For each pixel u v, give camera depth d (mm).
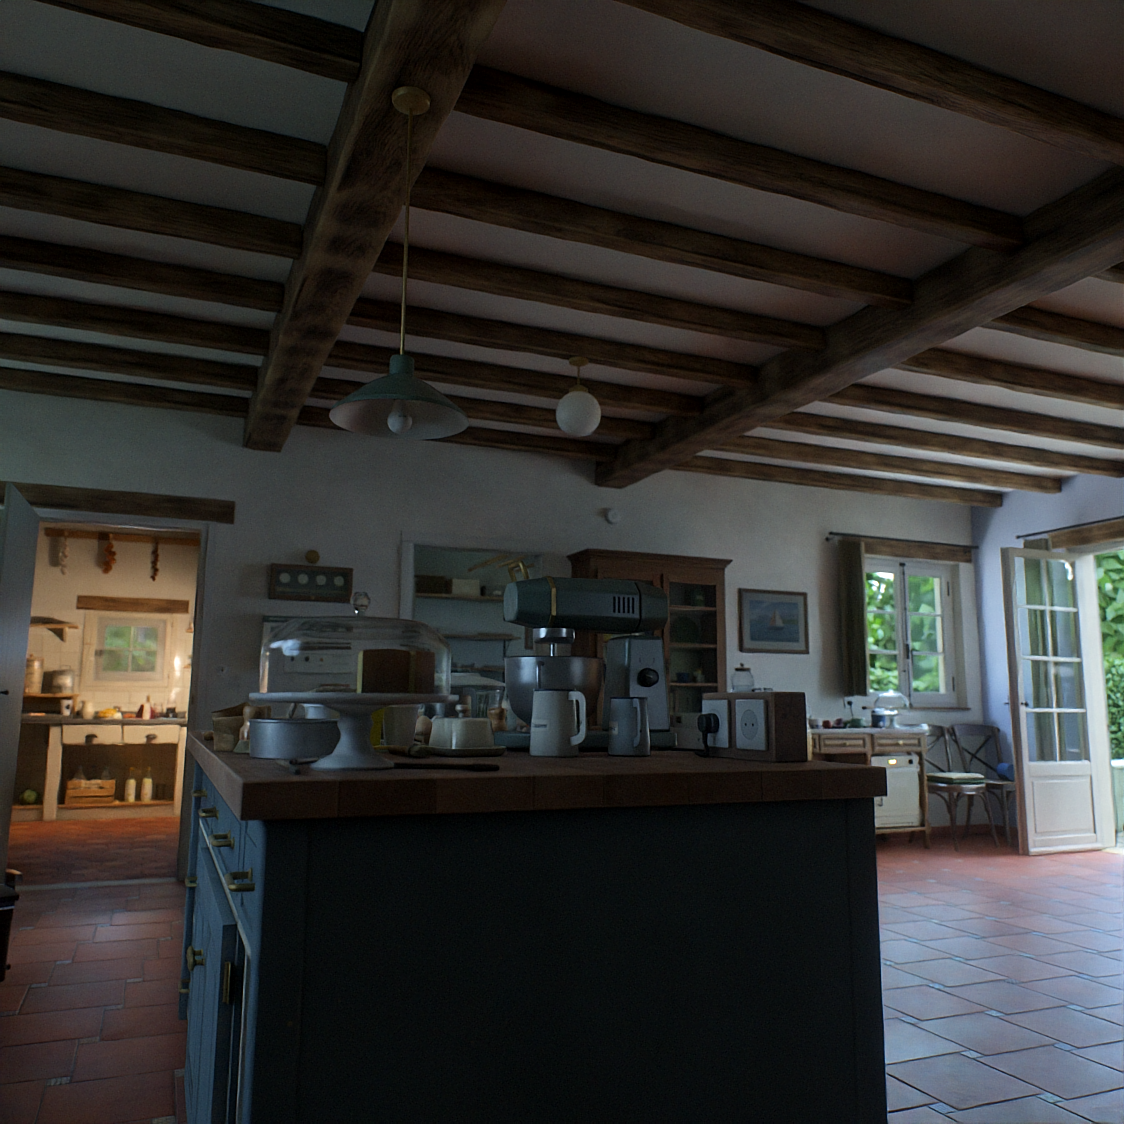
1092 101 2814
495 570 10465
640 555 6461
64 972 3564
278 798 1106
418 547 6305
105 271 3788
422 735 2077
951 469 6954
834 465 6619
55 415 5492
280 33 2443
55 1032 2916
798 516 7476
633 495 6919
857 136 2996
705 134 2943
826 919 1410
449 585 10091
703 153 2932
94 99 2789
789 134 2988
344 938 1141
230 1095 1505
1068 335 4315
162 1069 2630
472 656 10222
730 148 2978
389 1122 1132
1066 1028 3030
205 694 5588
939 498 7632
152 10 2327
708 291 4122
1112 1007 3248
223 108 2881
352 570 5979
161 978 3496
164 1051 2766
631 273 3957
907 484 7513
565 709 1667
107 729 8310
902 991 3410
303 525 5958
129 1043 2828
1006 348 4745
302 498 5979
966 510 8188
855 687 7326
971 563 8124
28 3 2454
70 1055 2729
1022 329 4236
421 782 1174
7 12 2487
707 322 4225
